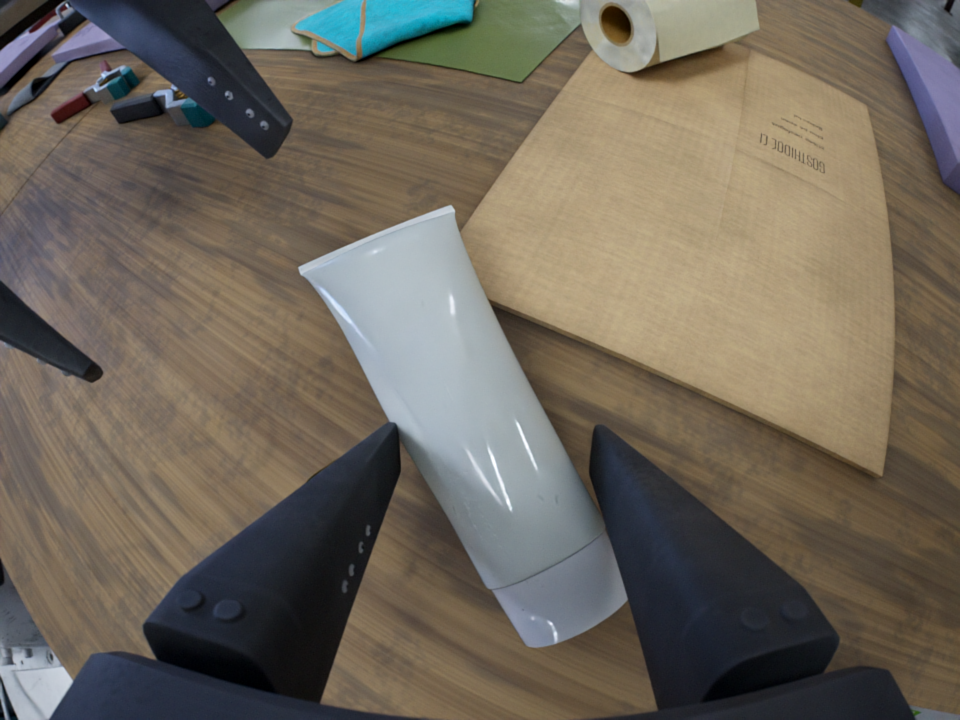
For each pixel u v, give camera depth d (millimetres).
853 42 285
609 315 175
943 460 135
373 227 210
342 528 85
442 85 255
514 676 129
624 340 170
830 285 171
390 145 234
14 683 258
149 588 148
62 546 156
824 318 165
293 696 53
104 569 151
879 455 138
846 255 177
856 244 179
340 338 187
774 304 170
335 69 280
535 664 131
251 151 249
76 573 150
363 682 131
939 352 155
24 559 153
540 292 181
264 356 187
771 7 307
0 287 54
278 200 226
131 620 141
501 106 240
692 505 83
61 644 134
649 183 201
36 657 270
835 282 172
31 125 398
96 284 222
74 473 172
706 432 157
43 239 257
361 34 276
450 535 151
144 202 246
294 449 169
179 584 56
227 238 219
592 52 255
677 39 205
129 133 296
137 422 180
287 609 58
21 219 281
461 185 216
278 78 287
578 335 172
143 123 298
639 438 159
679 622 60
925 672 97
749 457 151
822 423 147
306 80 279
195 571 60
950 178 194
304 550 71
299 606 62
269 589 59
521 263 188
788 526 138
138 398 185
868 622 116
